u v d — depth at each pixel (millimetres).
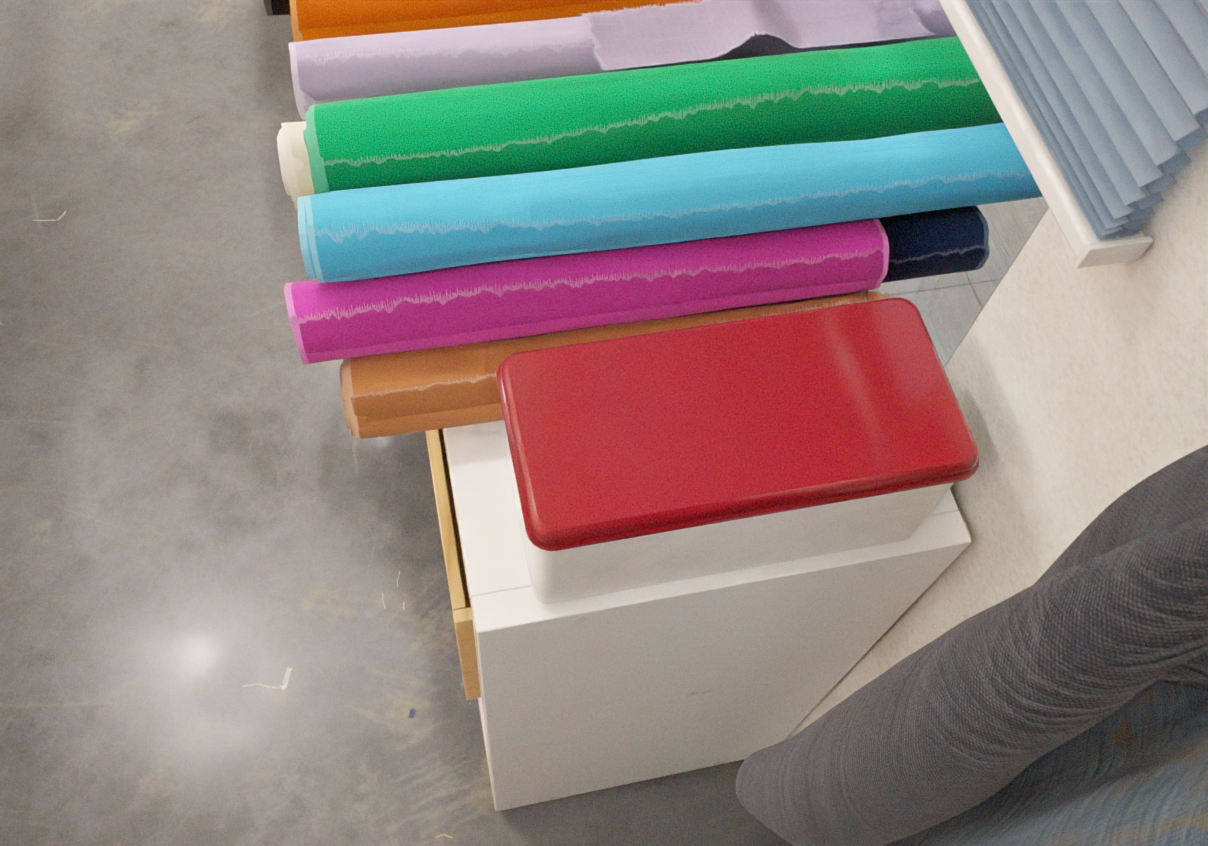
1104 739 339
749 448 699
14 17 2120
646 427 702
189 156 1968
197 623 1540
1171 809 229
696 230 788
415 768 1459
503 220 750
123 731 1459
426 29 896
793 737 515
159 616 1542
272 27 2146
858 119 824
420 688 1513
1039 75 613
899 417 717
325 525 1626
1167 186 548
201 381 1736
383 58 819
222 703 1487
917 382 732
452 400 802
